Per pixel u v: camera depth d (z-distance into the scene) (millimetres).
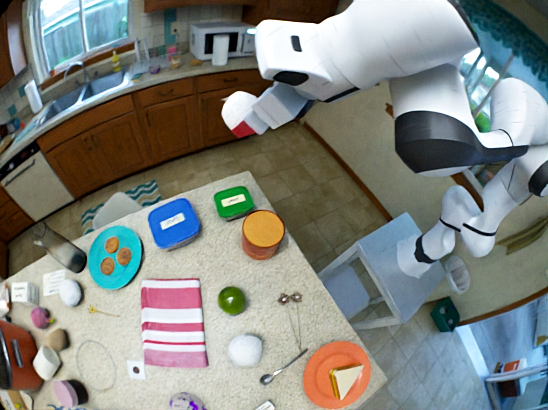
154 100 1190
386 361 1216
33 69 463
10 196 632
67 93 872
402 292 681
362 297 1240
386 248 777
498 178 345
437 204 1436
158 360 350
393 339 1326
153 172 1724
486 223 397
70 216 1260
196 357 382
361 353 459
